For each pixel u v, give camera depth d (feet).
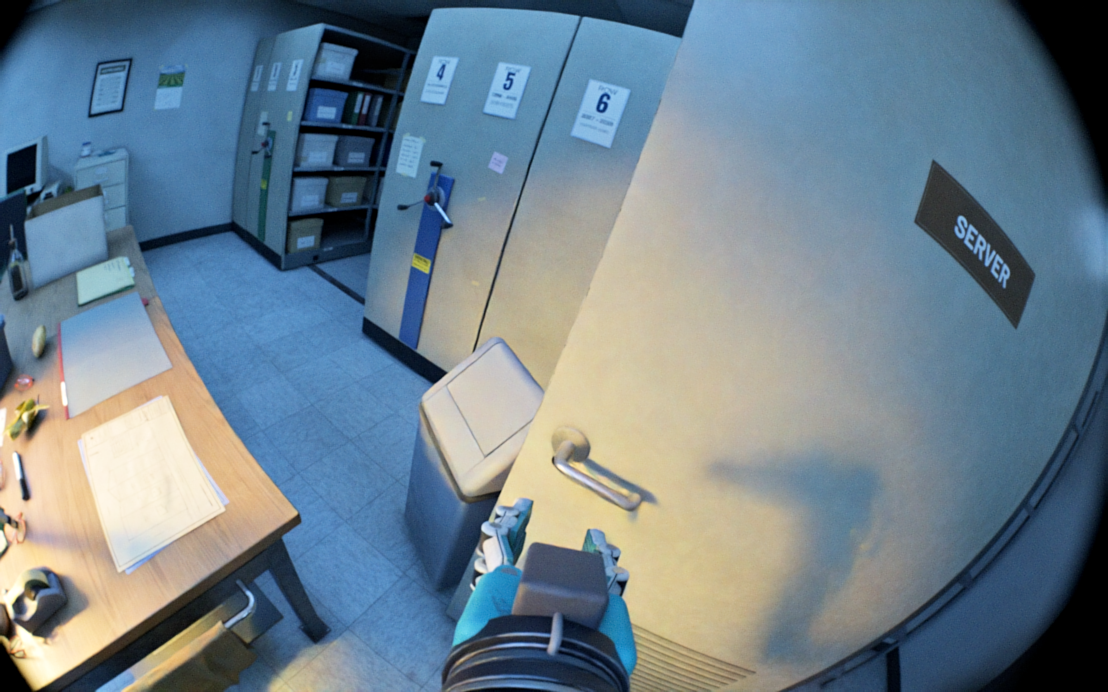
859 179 0.904
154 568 0.918
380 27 9.946
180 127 6.228
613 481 1.811
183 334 5.350
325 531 3.771
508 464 2.662
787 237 1.122
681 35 5.462
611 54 3.698
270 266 8.632
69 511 0.733
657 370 1.531
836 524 1.278
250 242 9.131
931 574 0.961
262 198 8.053
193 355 5.079
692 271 1.340
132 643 0.574
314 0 6.783
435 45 4.657
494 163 4.931
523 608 0.353
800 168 1.014
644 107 3.792
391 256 6.390
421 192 5.661
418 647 2.979
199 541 1.185
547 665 0.274
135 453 1.302
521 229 5.080
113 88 3.488
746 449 1.432
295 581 1.979
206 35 5.104
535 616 0.348
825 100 0.864
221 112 7.180
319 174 9.055
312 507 3.967
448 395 3.219
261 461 4.166
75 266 2.017
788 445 1.331
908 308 0.925
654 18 5.173
